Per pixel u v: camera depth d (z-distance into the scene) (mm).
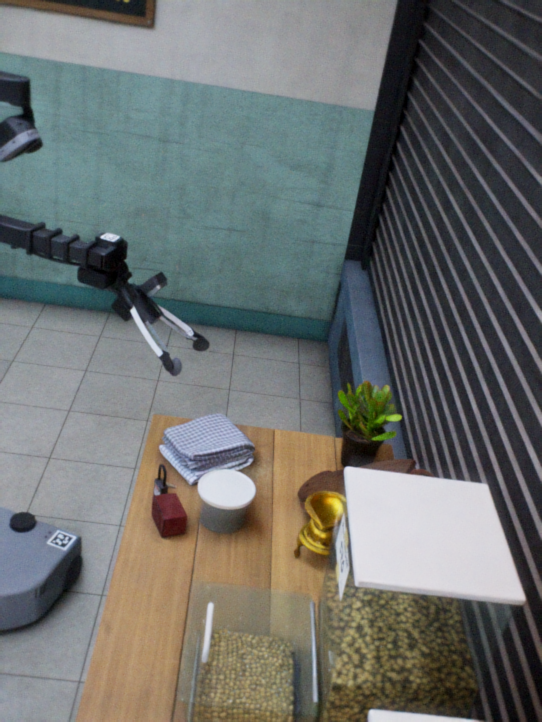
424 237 2621
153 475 1843
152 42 3259
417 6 3153
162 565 1610
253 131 3430
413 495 1247
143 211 3612
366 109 3383
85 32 3242
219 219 3627
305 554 1698
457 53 2544
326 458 1998
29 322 3664
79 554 2371
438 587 1085
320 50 3268
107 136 3446
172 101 3371
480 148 2106
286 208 3599
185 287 3796
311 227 3643
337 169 3509
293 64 3296
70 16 3213
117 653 1416
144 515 1726
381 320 3140
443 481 1289
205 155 3483
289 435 2058
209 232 3659
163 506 1683
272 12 3199
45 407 3128
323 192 3561
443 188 2499
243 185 3548
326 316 3866
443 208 2458
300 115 3395
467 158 2242
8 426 2993
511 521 1589
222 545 1684
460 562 1133
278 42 3255
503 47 2069
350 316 3288
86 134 3443
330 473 1834
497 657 1570
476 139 2168
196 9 3196
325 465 1973
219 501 1673
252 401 3382
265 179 3534
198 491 1699
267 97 3360
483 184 2048
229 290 3802
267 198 3577
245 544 1697
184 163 3502
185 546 1665
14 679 2095
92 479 2810
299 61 3290
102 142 3459
